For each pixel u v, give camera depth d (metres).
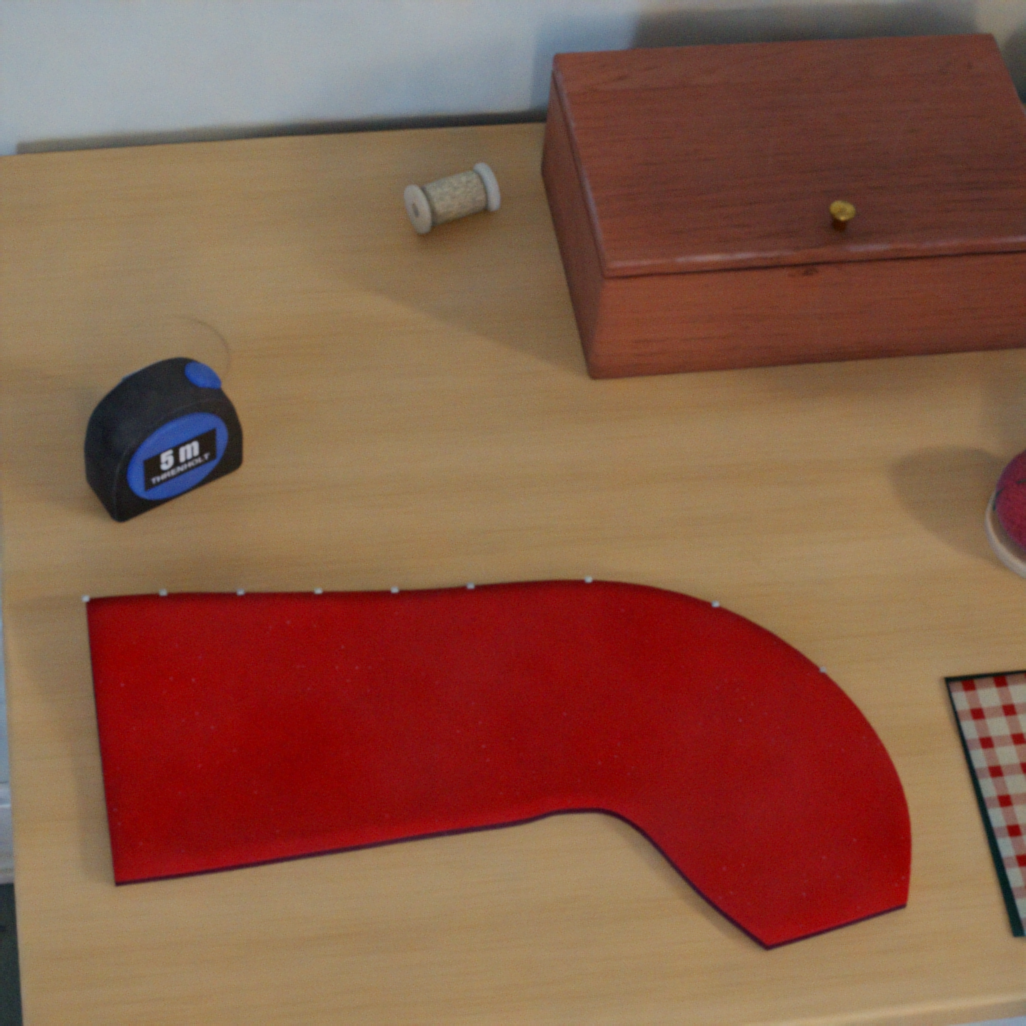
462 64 1.482
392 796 1.229
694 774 1.248
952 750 1.272
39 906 1.189
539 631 1.289
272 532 1.321
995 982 1.199
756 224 1.347
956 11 1.500
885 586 1.327
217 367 1.380
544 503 1.343
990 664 1.303
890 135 1.392
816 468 1.368
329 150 1.477
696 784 1.244
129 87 1.458
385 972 1.182
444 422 1.369
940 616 1.318
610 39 1.482
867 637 1.308
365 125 1.508
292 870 1.210
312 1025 1.164
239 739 1.241
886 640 1.308
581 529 1.335
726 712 1.269
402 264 1.431
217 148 1.473
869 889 1.215
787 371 1.405
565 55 1.410
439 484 1.345
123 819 1.209
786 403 1.392
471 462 1.355
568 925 1.203
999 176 1.381
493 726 1.256
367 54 1.466
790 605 1.316
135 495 1.304
